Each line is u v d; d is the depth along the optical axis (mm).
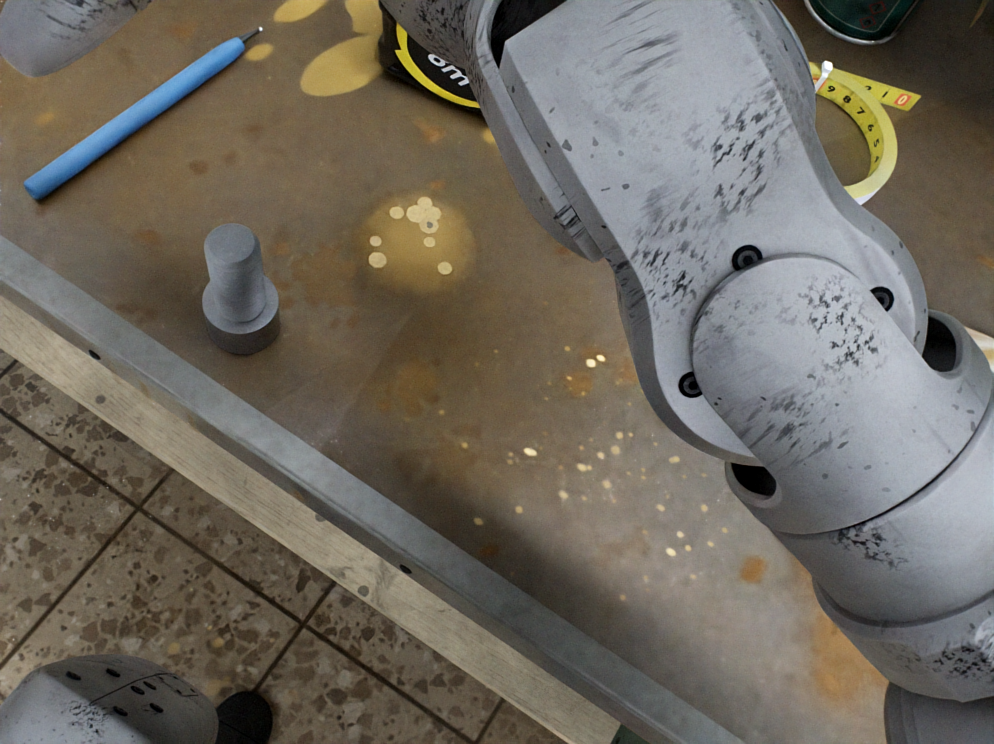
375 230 445
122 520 1201
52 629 1138
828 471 189
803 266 178
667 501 415
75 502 1200
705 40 164
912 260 186
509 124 186
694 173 170
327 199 447
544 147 173
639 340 192
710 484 421
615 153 168
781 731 384
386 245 442
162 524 1207
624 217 173
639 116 167
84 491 1208
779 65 165
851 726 389
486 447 411
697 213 175
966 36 563
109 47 461
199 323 412
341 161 457
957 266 493
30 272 409
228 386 403
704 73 164
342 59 481
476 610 389
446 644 1000
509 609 385
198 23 476
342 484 394
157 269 419
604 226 174
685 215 175
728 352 182
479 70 200
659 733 378
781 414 185
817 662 397
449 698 1180
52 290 407
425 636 1000
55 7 238
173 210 432
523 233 458
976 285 490
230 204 438
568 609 389
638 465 419
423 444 407
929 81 543
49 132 437
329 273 432
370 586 1011
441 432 410
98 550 1181
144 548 1192
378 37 491
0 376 1248
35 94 444
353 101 472
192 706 569
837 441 186
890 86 517
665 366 191
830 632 403
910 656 209
